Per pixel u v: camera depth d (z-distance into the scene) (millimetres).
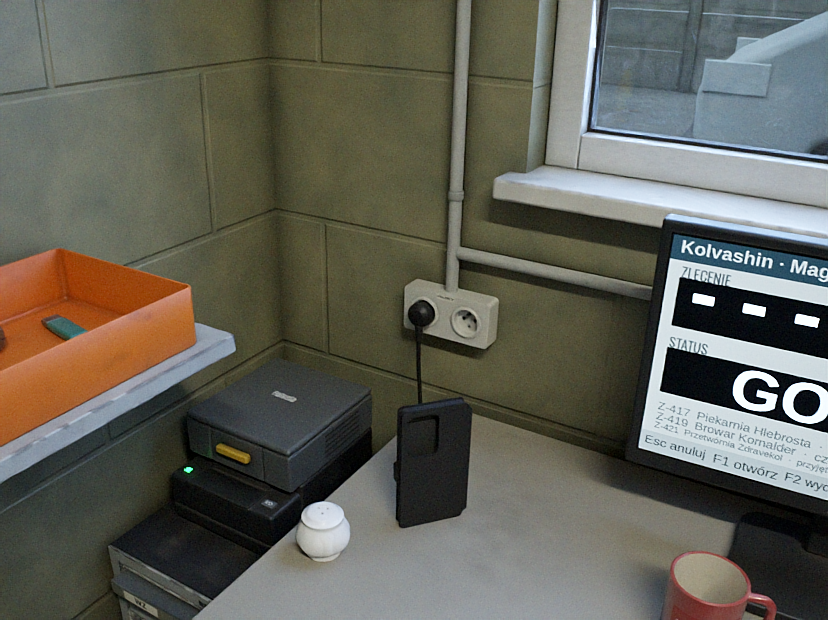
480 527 971
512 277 1125
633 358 1070
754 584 860
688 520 988
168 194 1096
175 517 1185
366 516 986
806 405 805
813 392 796
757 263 779
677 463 903
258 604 843
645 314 1039
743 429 848
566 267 1075
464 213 1129
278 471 1088
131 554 1107
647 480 1066
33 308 913
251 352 1343
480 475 1071
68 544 1074
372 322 1291
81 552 1098
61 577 1075
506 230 1103
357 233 1243
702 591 816
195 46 1075
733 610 733
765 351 806
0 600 990
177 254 1137
